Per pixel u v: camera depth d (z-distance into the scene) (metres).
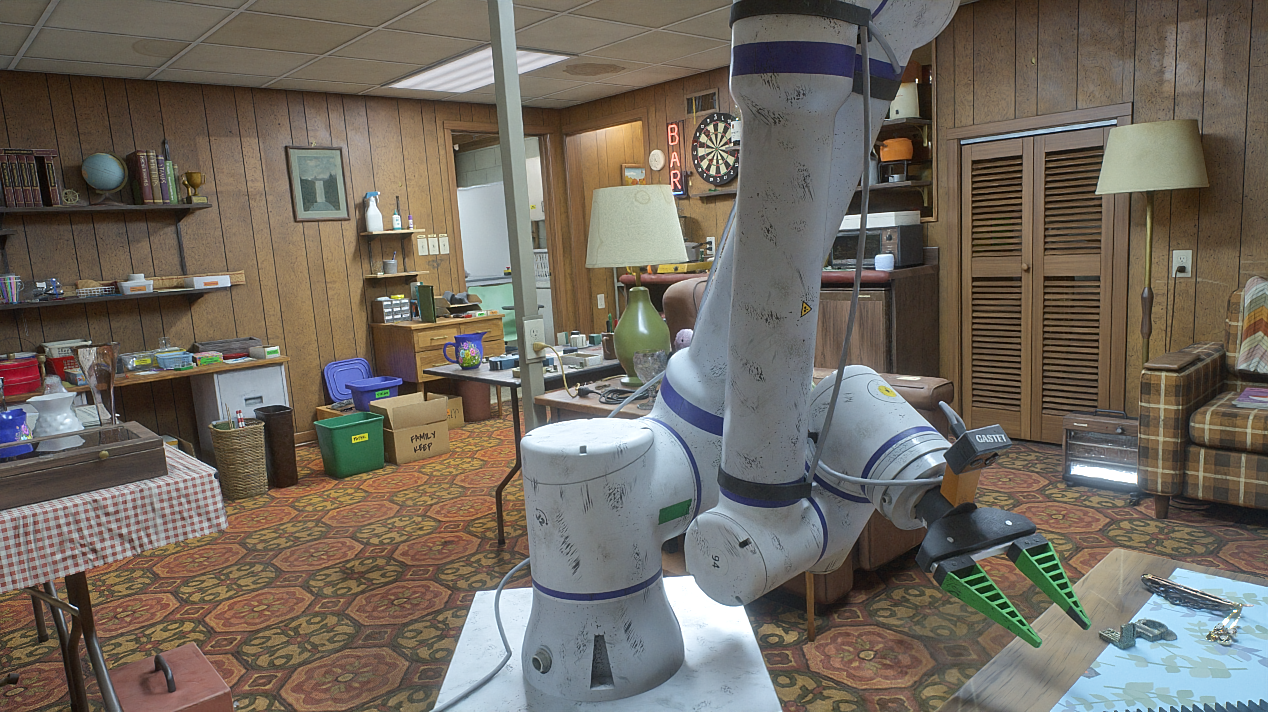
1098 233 4.737
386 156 5.469
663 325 2.506
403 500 3.920
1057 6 3.754
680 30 4.207
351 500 3.975
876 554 2.499
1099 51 3.659
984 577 0.730
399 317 5.450
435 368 3.030
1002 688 0.735
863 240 0.756
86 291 4.208
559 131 6.429
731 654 0.992
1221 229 3.433
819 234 0.764
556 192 6.437
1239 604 0.810
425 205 5.688
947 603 2.509
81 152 4.317
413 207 5.628
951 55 4.139
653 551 0.948
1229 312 3.279
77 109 4.290
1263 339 3.119
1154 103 3.538
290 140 5.038
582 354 2.954
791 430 0.801
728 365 0.818
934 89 4.213
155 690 1.875
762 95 0.721
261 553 3.335
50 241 4.251
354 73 4.697
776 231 0.750
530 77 5.141
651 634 0.937
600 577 0.910
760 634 2.395
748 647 1.006
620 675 0.910
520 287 2.423
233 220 4.847
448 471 4.378
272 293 5.029
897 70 0.813
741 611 1.102
